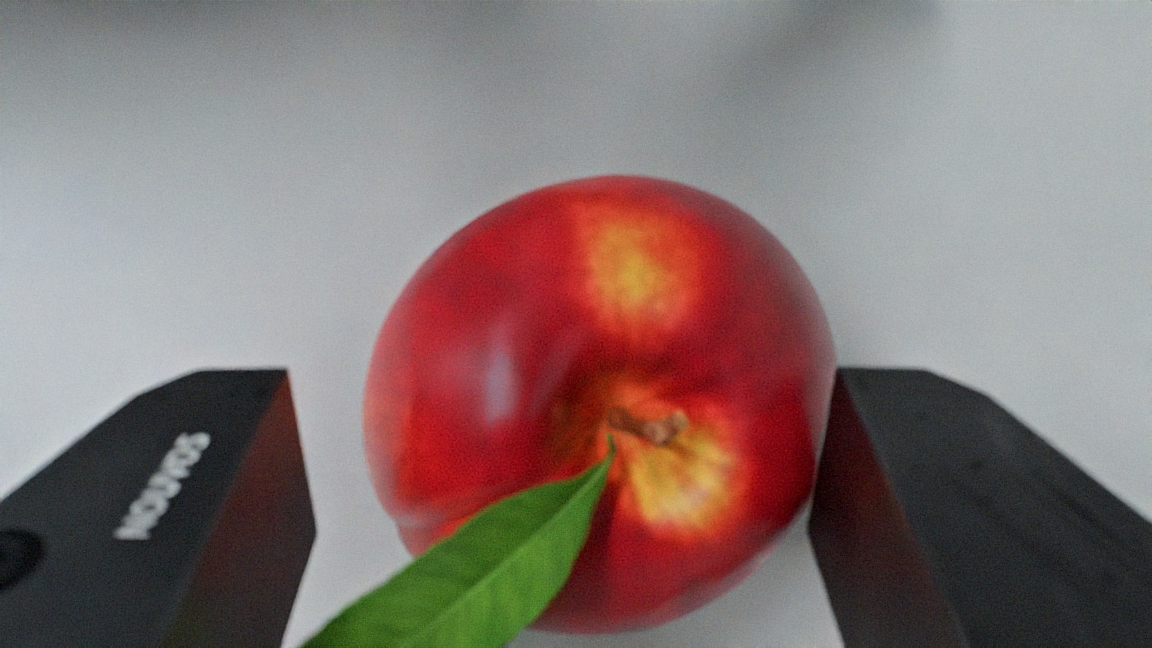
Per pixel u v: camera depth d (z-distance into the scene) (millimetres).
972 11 169
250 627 91
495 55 163
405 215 160
